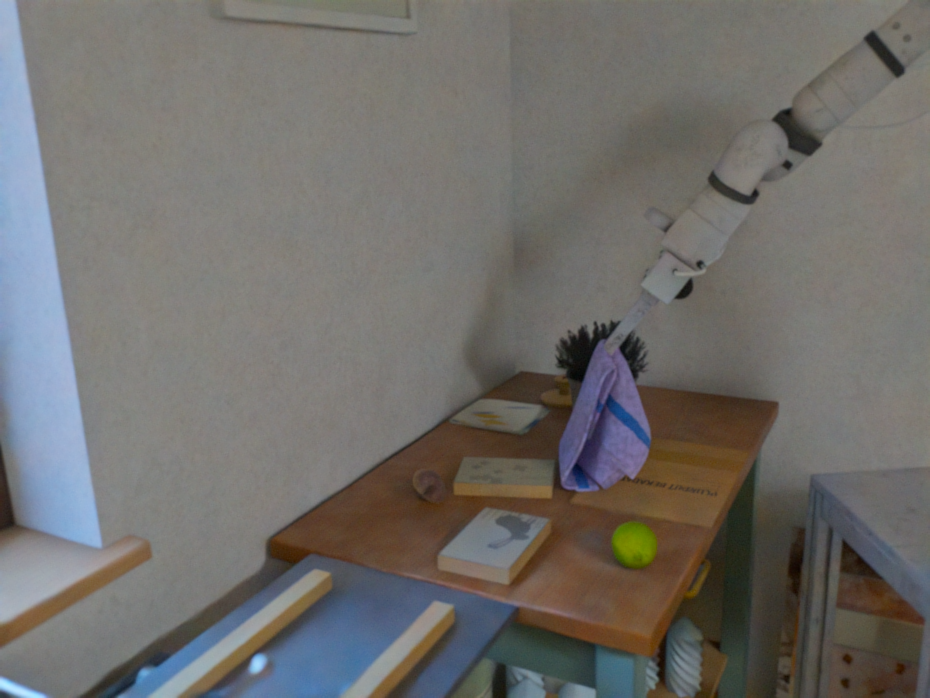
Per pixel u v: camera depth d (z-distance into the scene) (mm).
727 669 1848
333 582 1098
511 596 1086
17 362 1002
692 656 1691
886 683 1716
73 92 925
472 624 1001
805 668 1418
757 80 1615
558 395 1758
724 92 1646
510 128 1858
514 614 1025
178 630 1139
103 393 997
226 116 1124
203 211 1105
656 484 1370
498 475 1381
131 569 1014
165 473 1093
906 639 1699
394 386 1549
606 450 1327
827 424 1713
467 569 1133
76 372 963
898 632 1705
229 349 1172
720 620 1927
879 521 1210
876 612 1726
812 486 1361
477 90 1712
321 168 1307
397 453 1581
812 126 1168
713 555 1895
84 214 952
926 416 1627
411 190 1535
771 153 1171
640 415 1335
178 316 1086
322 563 1144
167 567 1111
